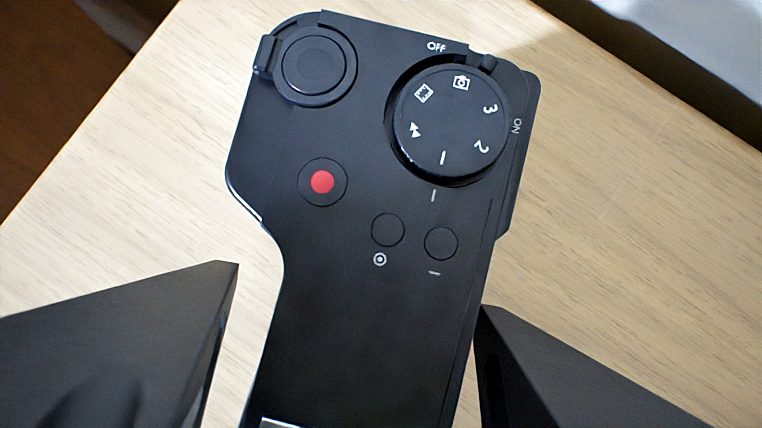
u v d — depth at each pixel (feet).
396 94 0.331
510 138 0.328
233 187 0.318
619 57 0.687
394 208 0.305
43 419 0.185
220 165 0.553
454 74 0.315
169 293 0.291
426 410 0.292
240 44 0.568
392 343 0.296
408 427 0.291
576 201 0.550
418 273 0.301
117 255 0.542
